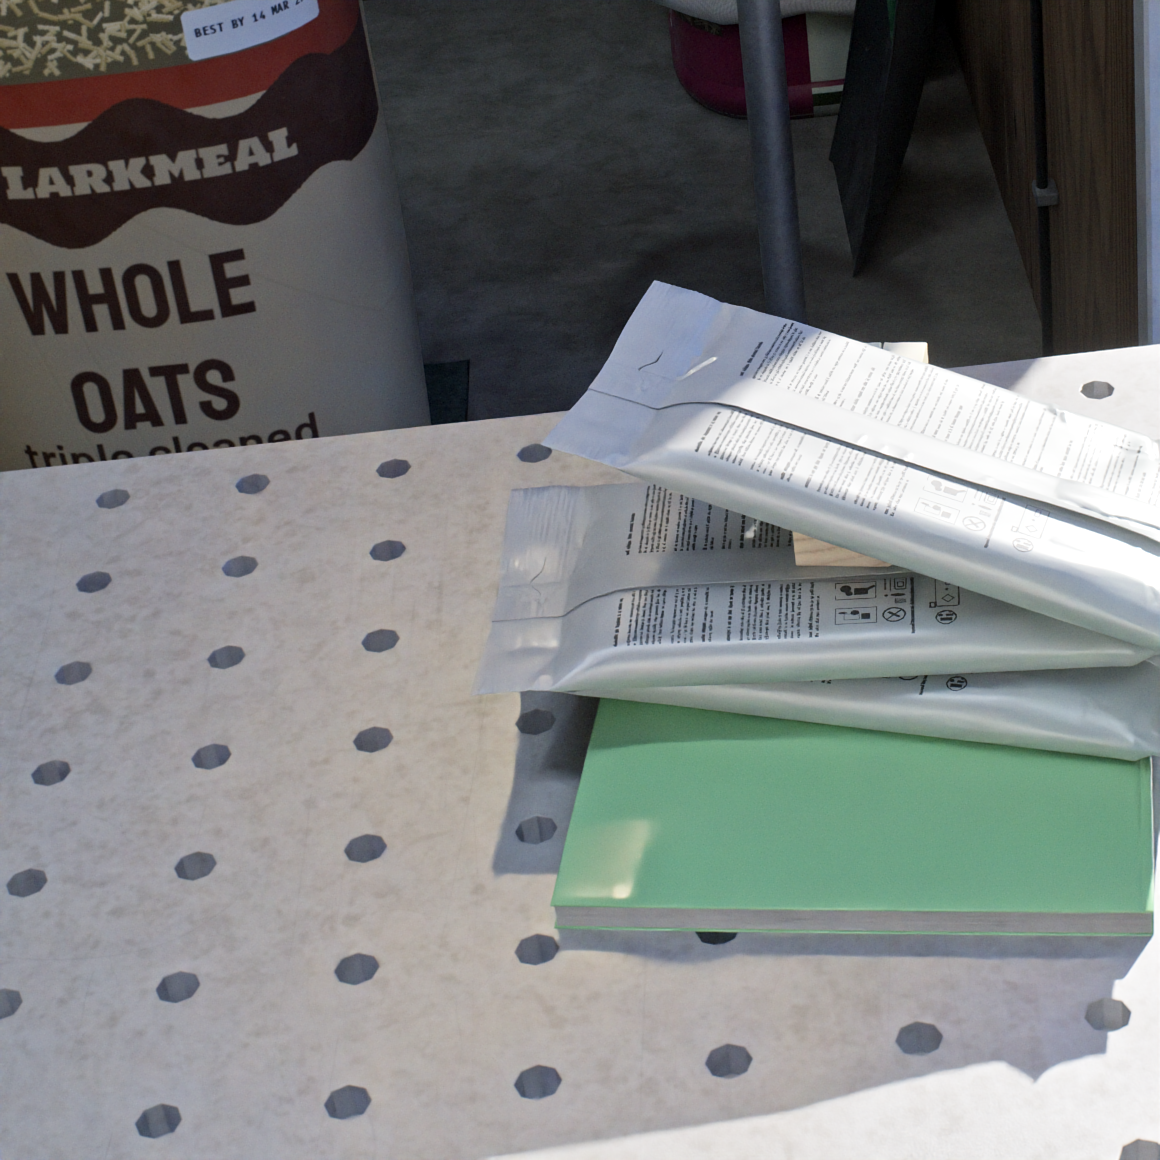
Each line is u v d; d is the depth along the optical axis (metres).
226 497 0.954
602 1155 0.680
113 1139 0.696
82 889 0.781
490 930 0.755
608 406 0.801
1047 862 0.748
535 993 0.732
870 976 0.728
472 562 0.909
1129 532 0.781
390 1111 0.698
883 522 0.766
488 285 2.603
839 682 0.798
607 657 0.788
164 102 1.950
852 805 0.775
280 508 0.945
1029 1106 0.684
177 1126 0.710
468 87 2.984
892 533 0.765
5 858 0.795
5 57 1.923
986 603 0.790
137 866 0.788
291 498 0.950
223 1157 0.688
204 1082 0.712
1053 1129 0.676
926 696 0.790
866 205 2.527
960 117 2.829
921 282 2.544
